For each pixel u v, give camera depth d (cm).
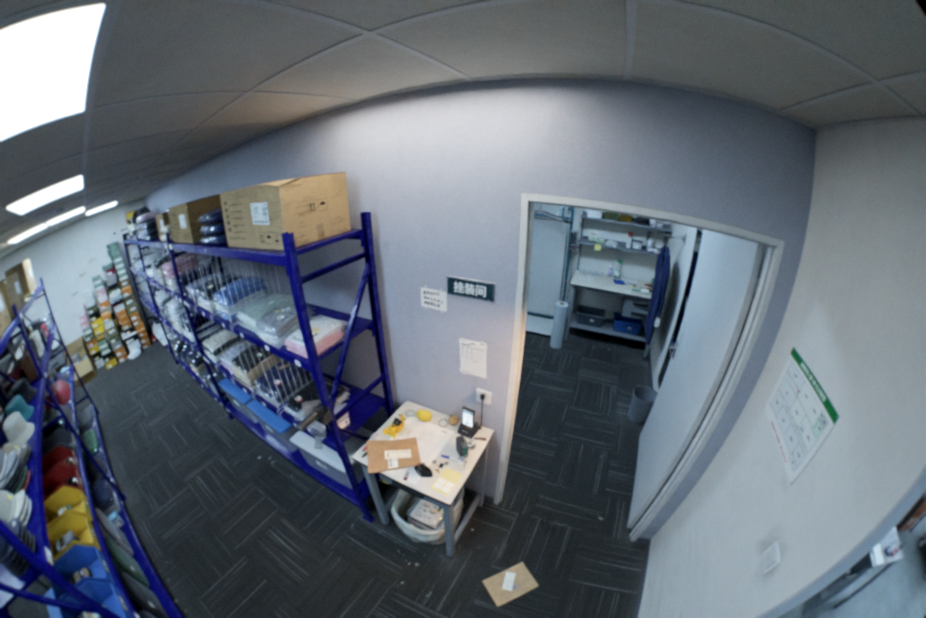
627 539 170.7
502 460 187.9
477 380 170.2
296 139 161.2
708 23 31.3
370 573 160.2
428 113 122.7
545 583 151.8
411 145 132.7
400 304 173.5
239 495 200.6
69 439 112.4
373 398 204.1
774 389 82.4
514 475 236.2
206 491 195.8
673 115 81.3
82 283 301.1
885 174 21.4
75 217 224.0
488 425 180.5
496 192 125.3
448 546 165.5
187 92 61.2
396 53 74.2
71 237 264.0
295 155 166.5
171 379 329.7
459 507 192.7
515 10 47.5
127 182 174.0
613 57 65.9
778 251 78.4
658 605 99.5
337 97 118.1
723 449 113.3
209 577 129.2
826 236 55.7
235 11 31.7
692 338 171.2
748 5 19.2
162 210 326.5
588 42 59.2
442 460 158.4
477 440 171.0
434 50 73.8
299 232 125.7
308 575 152.1
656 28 41.9
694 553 96.7
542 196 117.5
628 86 84.4
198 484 199.9
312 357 134.8
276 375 201.0
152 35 25.2
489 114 112.2
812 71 24.2
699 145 81.2
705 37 37.2
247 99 90.3
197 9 25.5
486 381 167.6
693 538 105.2
